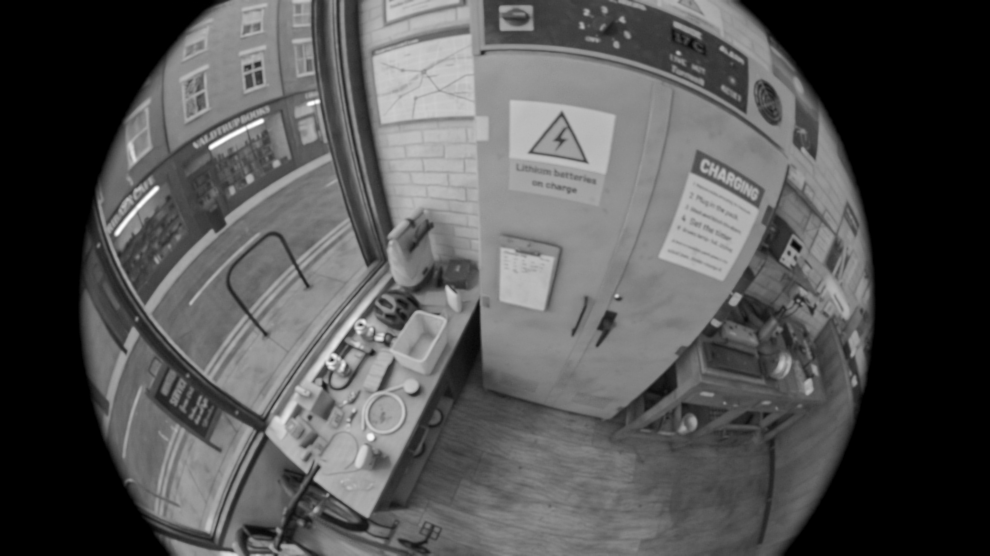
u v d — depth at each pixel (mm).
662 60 215
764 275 694
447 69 720
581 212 542
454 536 906
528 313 856
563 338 882
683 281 535
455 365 1261
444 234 1392
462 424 1377
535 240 647
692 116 268
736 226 359
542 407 1428
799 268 446
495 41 315
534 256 659
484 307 917
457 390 1419
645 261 554
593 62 290
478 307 1425
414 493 1078
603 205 507
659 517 797
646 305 642
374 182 1206
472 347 1516
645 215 475
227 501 446
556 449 1236
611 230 541
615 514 896
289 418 809
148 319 257
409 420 882
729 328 636
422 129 972
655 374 831
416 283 1303
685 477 926
